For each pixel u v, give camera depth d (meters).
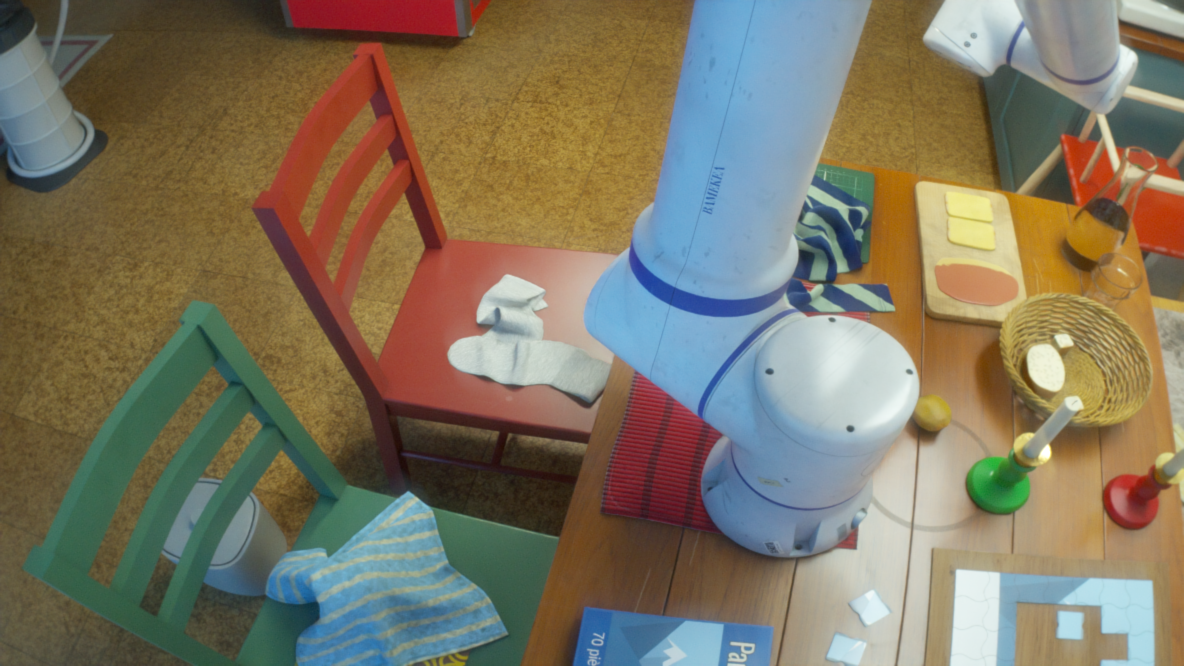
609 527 1.010
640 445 1.078
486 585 1.254
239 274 2.241
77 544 0.809
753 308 0.829
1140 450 1.053
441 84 2.759
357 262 1.364
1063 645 0.880
